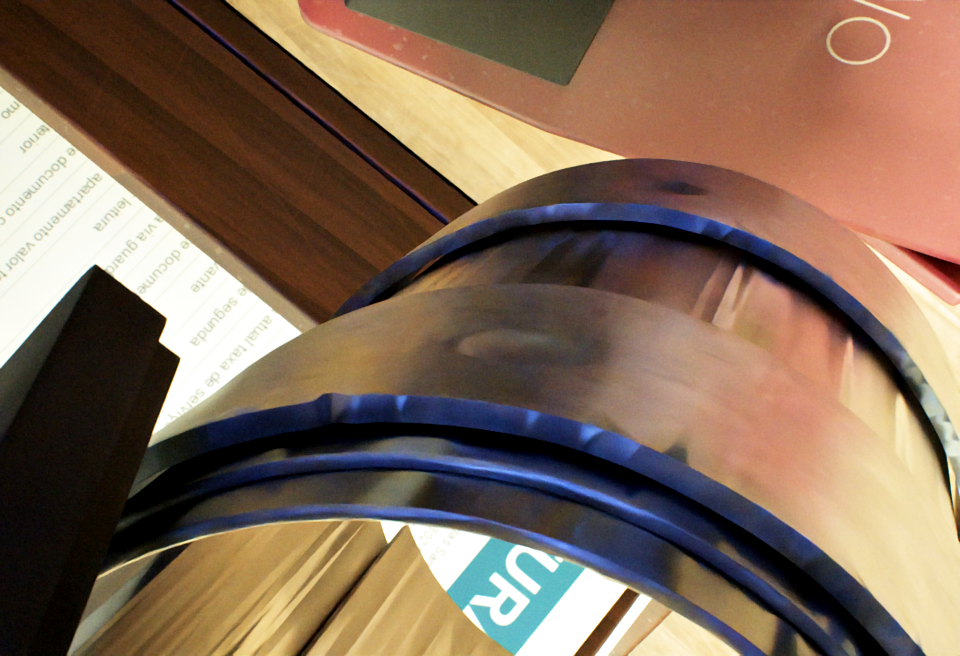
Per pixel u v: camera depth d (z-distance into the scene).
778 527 0.103
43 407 0.090
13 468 0.085
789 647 0.098
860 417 0.148
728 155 0.258
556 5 0.240
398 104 0.380
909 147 0.253
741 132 0.254
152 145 0.362
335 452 0.104
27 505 0.083
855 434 0.130
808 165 0.257
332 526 0.209
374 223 0.371
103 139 0.359
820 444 0.121
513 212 0.179
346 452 0.104
